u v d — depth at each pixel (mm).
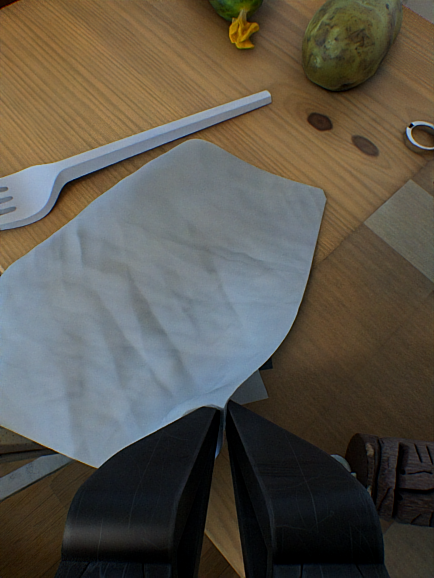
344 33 211
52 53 255
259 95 239
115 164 222
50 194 202
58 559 735
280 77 255
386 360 180
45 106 237
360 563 60
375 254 201
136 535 61
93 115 235
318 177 224
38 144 225
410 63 267
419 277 197
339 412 170
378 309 189
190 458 82
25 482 664
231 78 252
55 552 740
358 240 204
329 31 215
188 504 75
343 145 234
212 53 261
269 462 80
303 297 190
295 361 178
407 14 288
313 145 233
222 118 233
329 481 70
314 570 59
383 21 214
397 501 131
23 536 747
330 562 60
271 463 79
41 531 752
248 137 233
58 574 58
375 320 187
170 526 61
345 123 241
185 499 71
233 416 114
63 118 233
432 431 168
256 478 74
